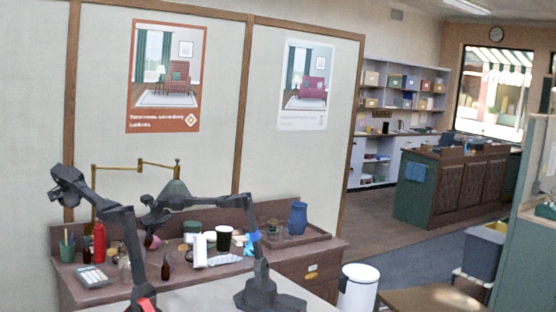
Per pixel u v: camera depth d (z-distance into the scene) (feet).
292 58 8.777
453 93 26.446
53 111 6.340
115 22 6.611
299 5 19.860
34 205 6.433
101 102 6.756
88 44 6.441
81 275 6.050
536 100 22.452
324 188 10.073
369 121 24.103
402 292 9.569
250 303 5.776
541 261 10.452
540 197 11.807
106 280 6.048
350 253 15.288
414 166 18.421
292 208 8.601
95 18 6.414
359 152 22.479
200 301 5.815
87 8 6.308
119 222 4.708
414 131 25.551
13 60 5.840
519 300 10.904
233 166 8.476
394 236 17.274
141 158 6.838
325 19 20.932
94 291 5.817
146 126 7.285
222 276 6.856
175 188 6.541
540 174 11.562
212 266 7.014
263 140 8.780
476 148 20.437
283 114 8.935
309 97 9.247
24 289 6.551
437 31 26.431
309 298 6.180
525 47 22.714
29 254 6.513
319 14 20.653
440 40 26.791
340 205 10.489
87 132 6.720
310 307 5.938
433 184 17.930
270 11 19.018
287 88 8.859
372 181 23.929
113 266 6.605
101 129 6.845
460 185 19.166
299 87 9.034
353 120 10.150
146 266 6.749
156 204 6.167
